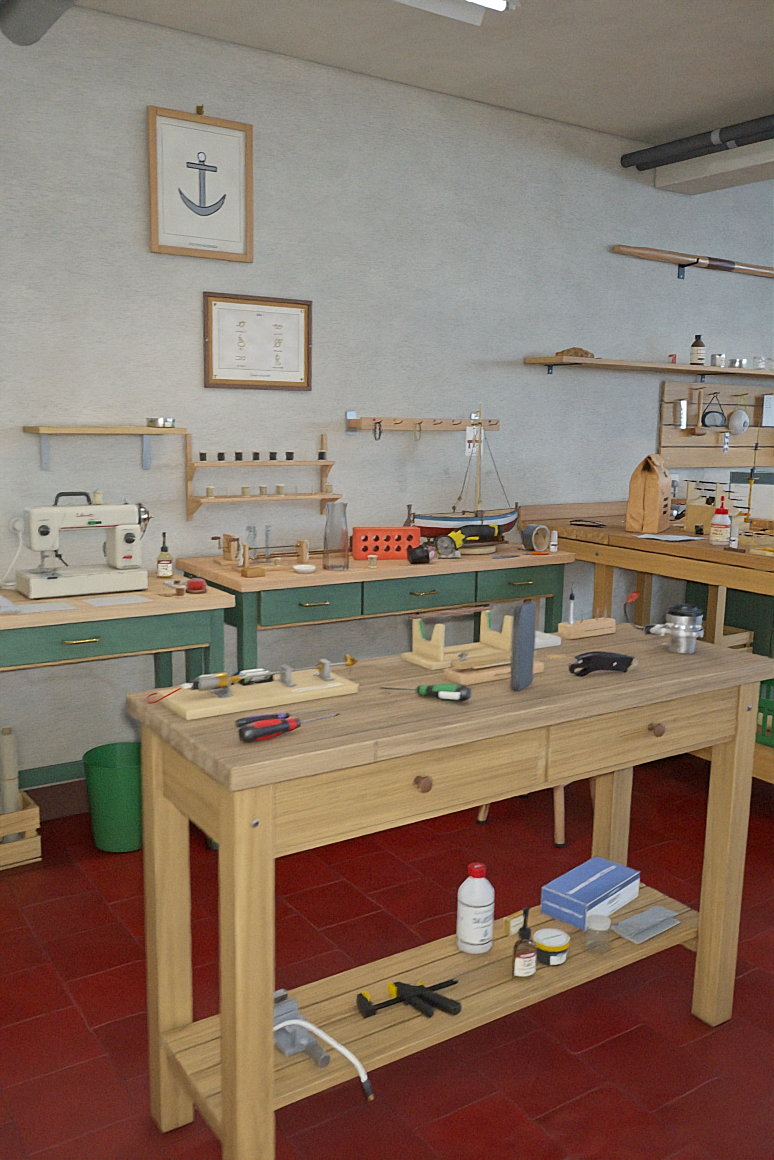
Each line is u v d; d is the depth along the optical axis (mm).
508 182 3711
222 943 1448
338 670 1839
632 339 4189
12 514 2897
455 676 1768
